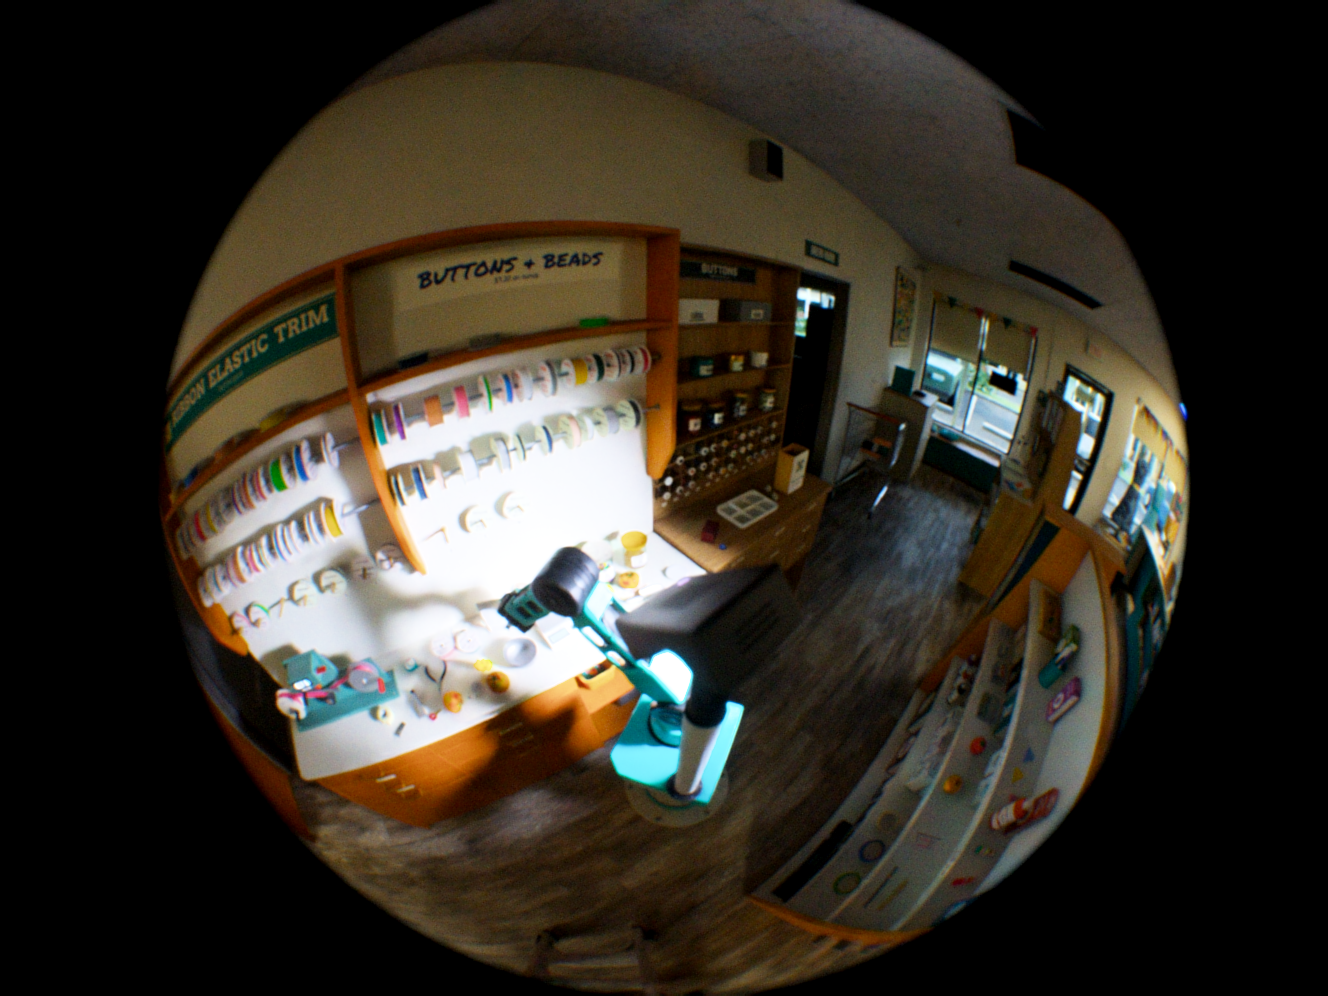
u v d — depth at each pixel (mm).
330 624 661
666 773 679
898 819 644
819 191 1597
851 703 1592
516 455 918
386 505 634
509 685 831
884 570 2516
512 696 821
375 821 647
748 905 649
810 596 2342
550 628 1011
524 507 1007
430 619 936
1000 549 1952
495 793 986
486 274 689
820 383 3166
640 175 973
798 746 1412
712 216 1258
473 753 816
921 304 3714
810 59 417
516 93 516
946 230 1821
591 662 970
